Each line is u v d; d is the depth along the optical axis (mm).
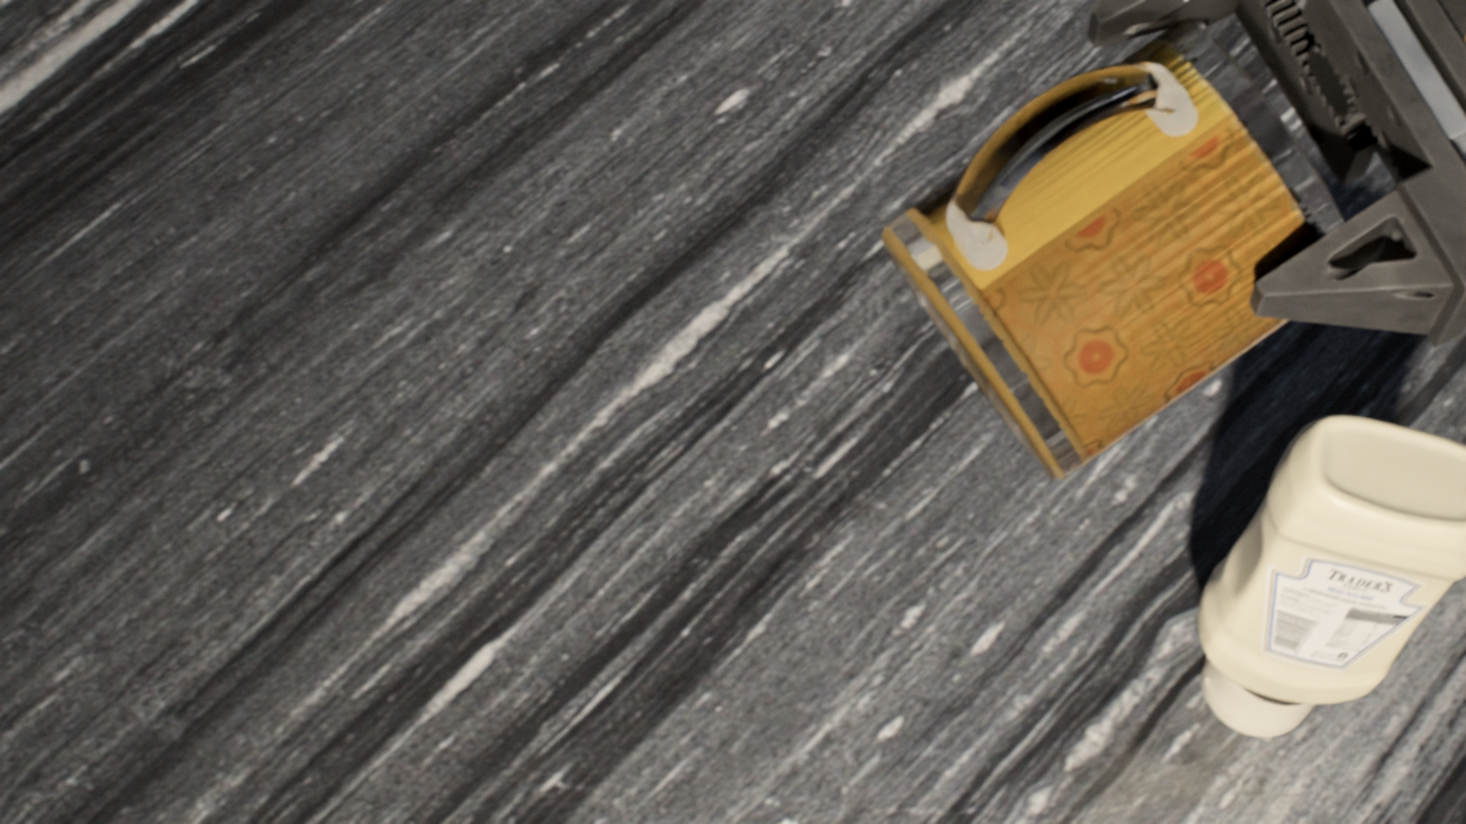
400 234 1244
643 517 1200
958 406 1254
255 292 1217
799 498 1218
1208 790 1187
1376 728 1216
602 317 1243
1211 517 1251
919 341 1267
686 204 1279
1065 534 1233
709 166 1291
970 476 1239
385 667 1146
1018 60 1353
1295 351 1302
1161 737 1195
